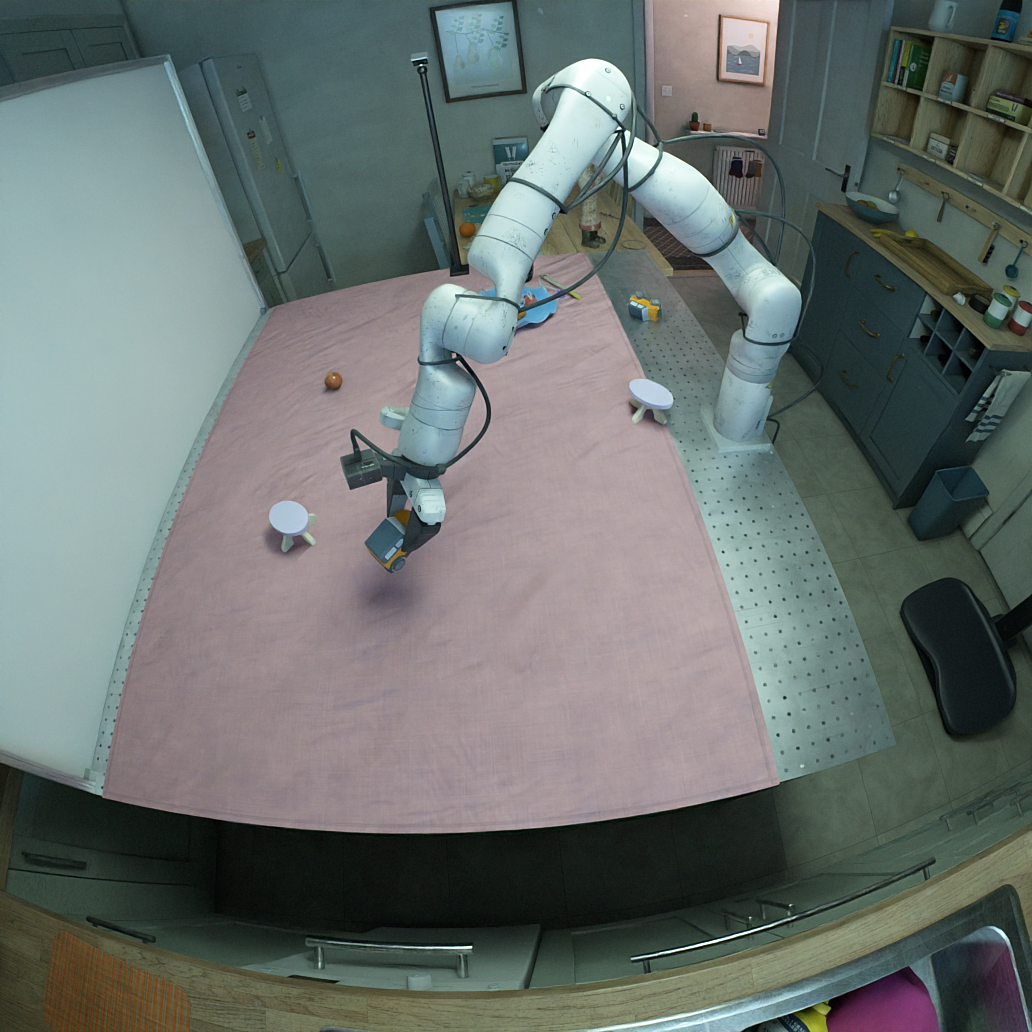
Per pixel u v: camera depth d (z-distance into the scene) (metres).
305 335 1.332
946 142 1.068
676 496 0.831
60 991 0.370
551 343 1.140
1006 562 1.387
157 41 1.468
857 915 0.403
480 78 1.975
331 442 1.021
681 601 0.715
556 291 1.297
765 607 0.688
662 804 0.548
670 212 0.543
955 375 1.306
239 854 1.271
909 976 0.386
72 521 0.691
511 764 0.606
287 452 1.023
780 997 0.352
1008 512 1.352
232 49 1.626
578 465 0.898
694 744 0.588
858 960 0.354
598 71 0.393
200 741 0.654
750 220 3.681
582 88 0.399
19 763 0.470
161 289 0.954
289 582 0.818
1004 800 0.736
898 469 1.669
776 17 2.220
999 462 1.381
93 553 0.738
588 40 1.817
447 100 2.057
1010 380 1.086
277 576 0.829
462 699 0.667
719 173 3.328
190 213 1.038
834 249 1.749
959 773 1.095
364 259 2.818
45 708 0.561
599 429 0.948
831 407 2.144
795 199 2.219
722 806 1.238
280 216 2.128
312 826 0.572
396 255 2.825
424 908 1.161
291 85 1.869
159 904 0.890
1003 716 1.063
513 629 0.723
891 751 1.210
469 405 0.569
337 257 2.780
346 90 1.952
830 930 0.390
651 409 0.967
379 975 0.572
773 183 2.367
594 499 0.848
